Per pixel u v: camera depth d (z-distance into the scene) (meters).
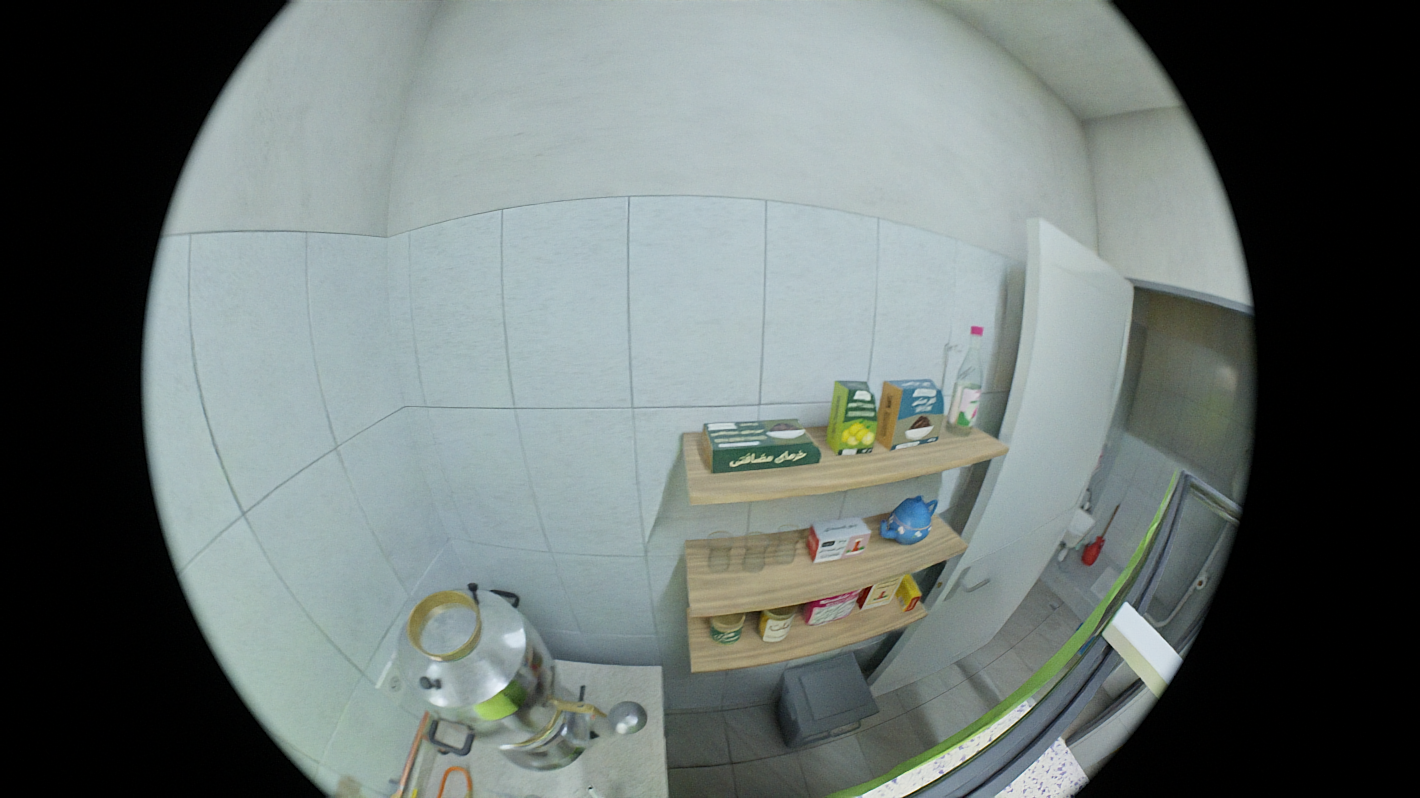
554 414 0.627
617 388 0.624
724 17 0.420
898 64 0.462
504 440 0.632
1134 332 0.825
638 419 0.646
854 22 0.424
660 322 0.598
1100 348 0.545
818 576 0.603
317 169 0.226
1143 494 0.803
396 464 0.534
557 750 0.365
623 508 0.701
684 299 0.591
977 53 0.428
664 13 0.407
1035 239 0.461
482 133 0.450
